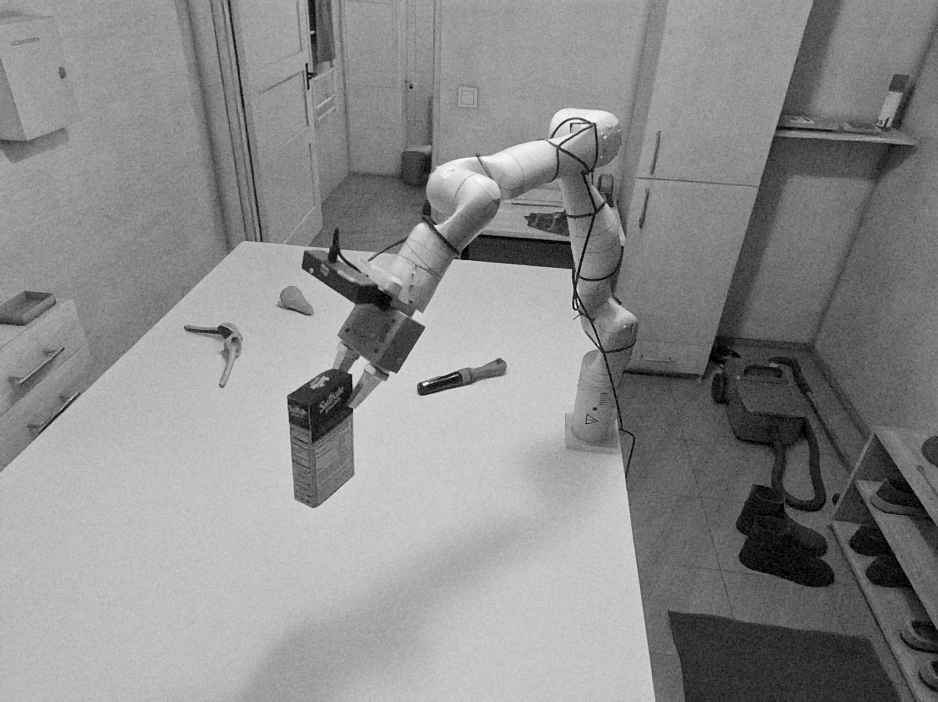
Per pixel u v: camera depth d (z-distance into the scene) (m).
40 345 1.683
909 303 2.551
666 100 2.408
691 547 2.221
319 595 1.116
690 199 2.594
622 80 2.776
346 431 0.896
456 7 2.698
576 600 1.129
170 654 1.014
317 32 4.136
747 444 2.700
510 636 1.065
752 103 2.382
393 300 0.867
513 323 1.940
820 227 3.016
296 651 1.027
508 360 1.767
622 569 1.189
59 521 1.229
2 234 1.925
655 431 2.747
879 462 2.136
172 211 2.838
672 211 2.627
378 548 1.206
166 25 2.662
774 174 2.913
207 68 2.942
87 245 2.304
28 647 1.015
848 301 3.019
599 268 1.214
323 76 4.394
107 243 2.414
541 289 2.138
